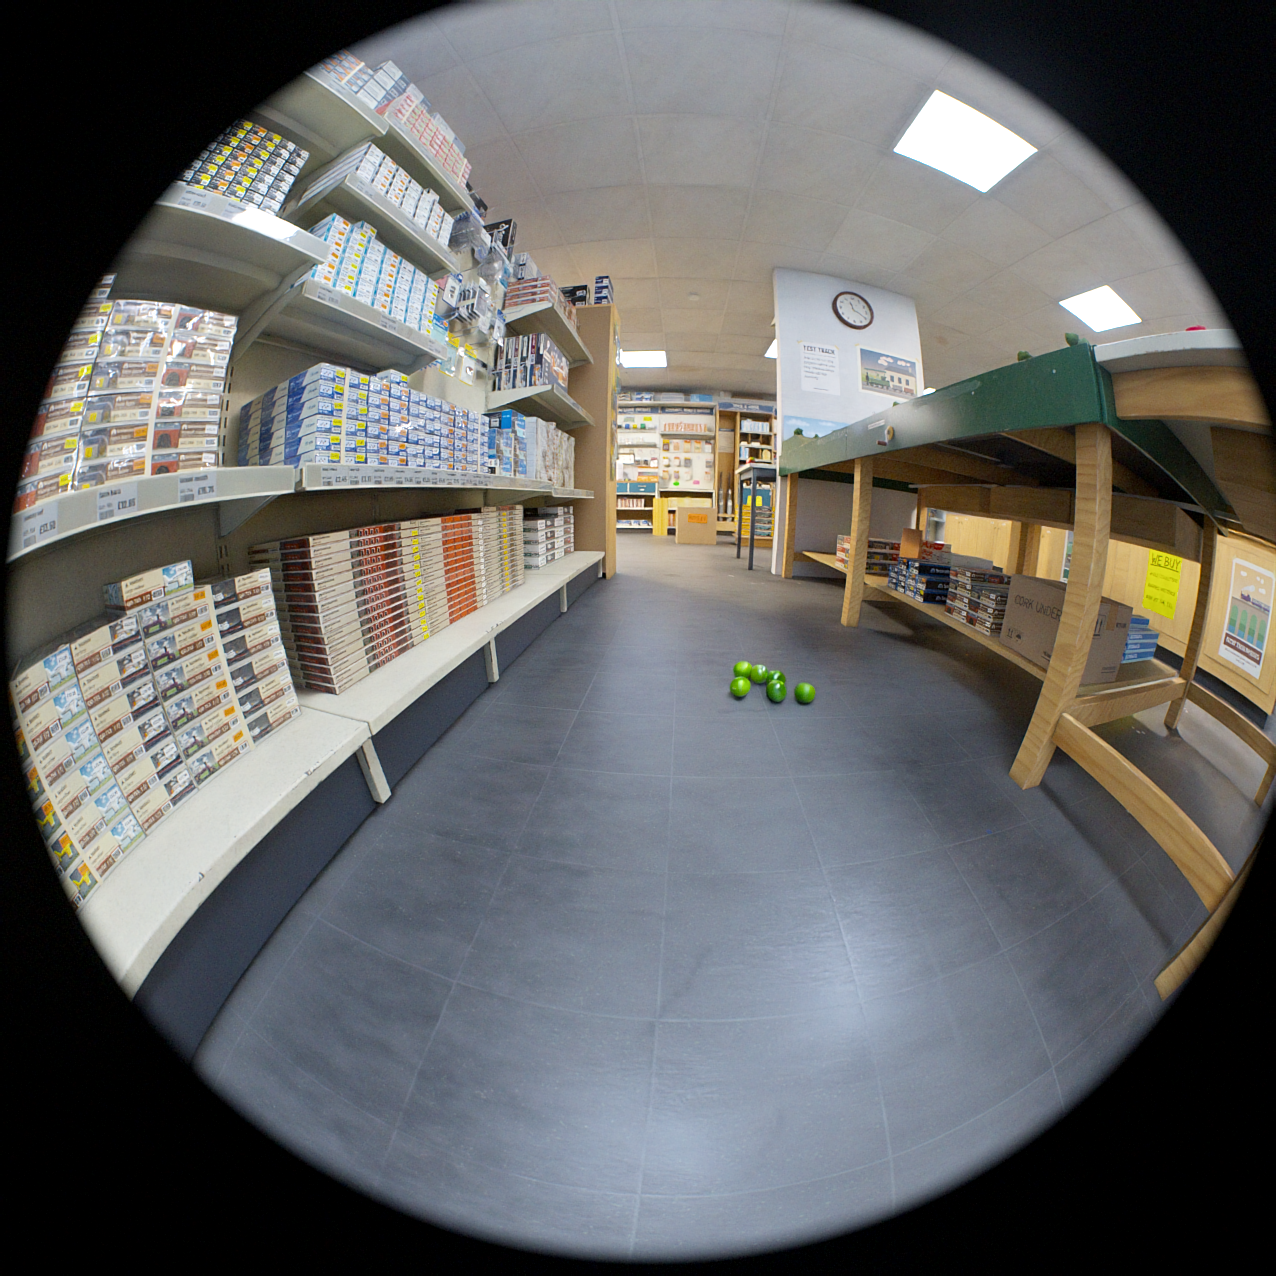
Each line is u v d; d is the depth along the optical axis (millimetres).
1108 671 509
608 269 2315
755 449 6044
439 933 341
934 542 2002
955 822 502
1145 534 525
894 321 2155
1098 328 1042
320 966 227
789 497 2536
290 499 598
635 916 410
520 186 1218
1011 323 1758
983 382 576
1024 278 1135
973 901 340
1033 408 448
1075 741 421
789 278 2150
